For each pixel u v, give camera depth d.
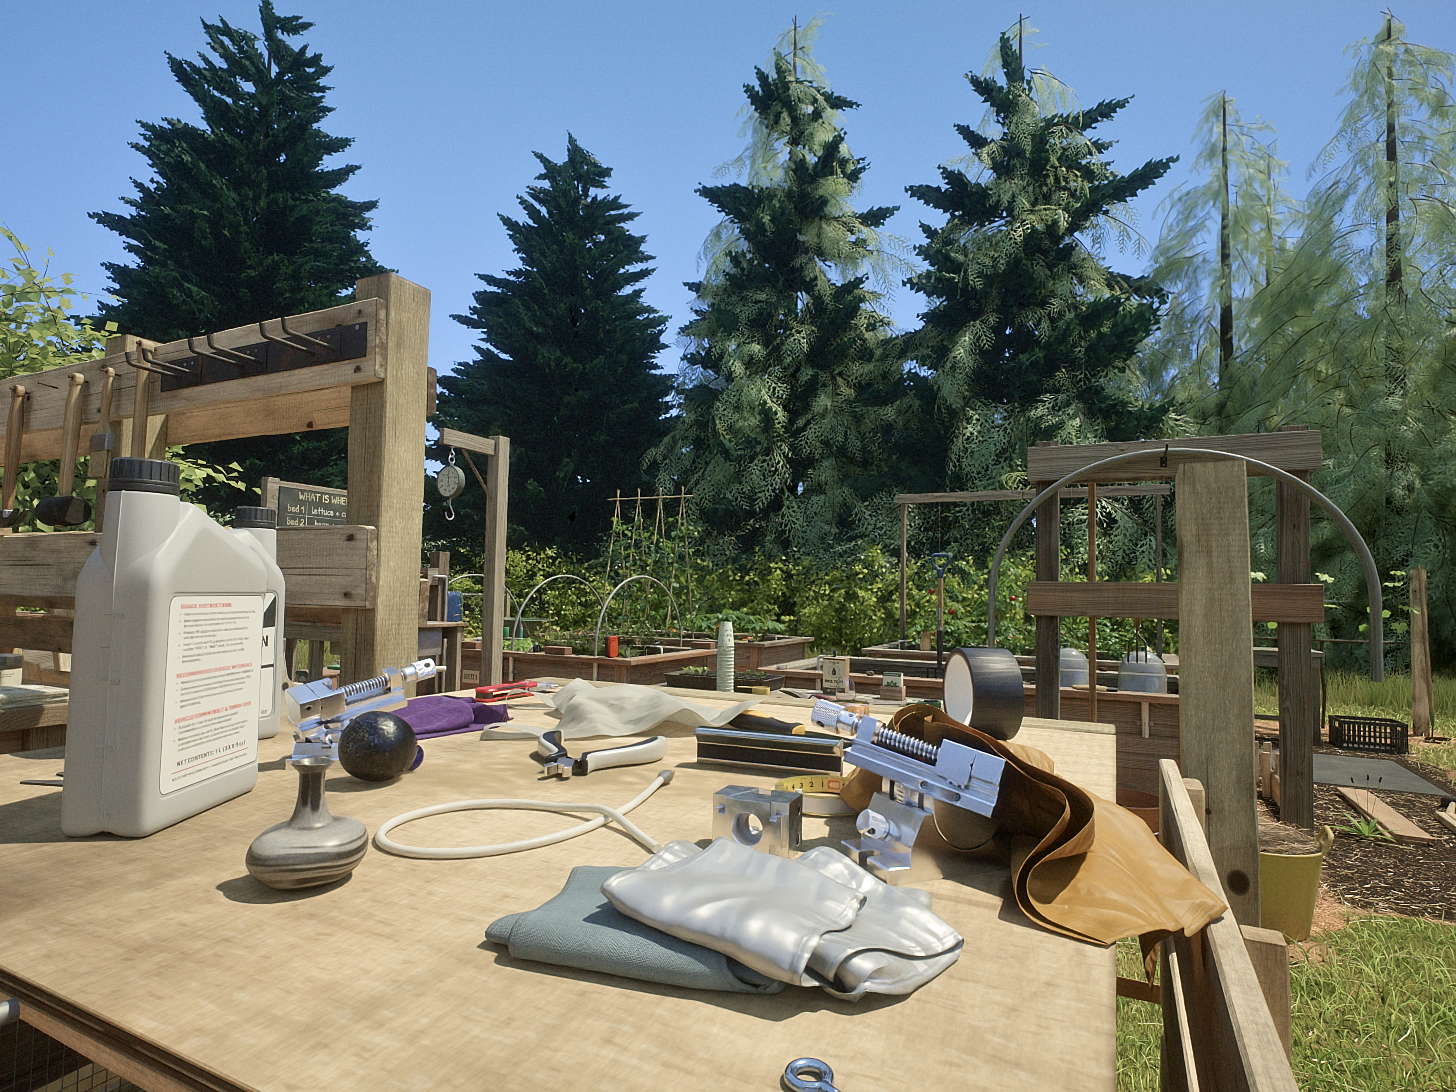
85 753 0.527
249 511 0.875
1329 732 6.075
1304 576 2.833
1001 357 13.675
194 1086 0.285
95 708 0.529
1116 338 12.471
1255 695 8.827
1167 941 0.892
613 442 18.007
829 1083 0.273
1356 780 4.789
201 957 0.364
